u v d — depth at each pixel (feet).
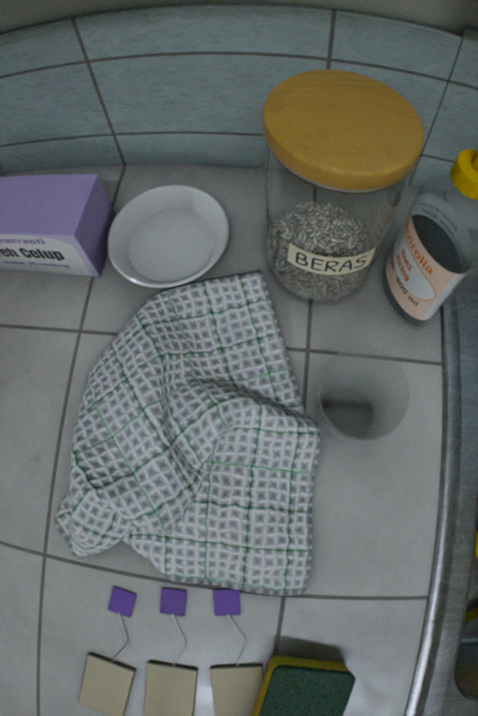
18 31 0.915
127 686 1.027
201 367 1.245
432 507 1.145
